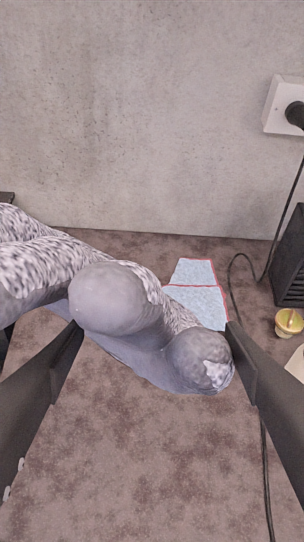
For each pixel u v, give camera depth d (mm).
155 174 780
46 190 804
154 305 95
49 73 630
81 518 492
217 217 867
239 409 614
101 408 593
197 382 120
